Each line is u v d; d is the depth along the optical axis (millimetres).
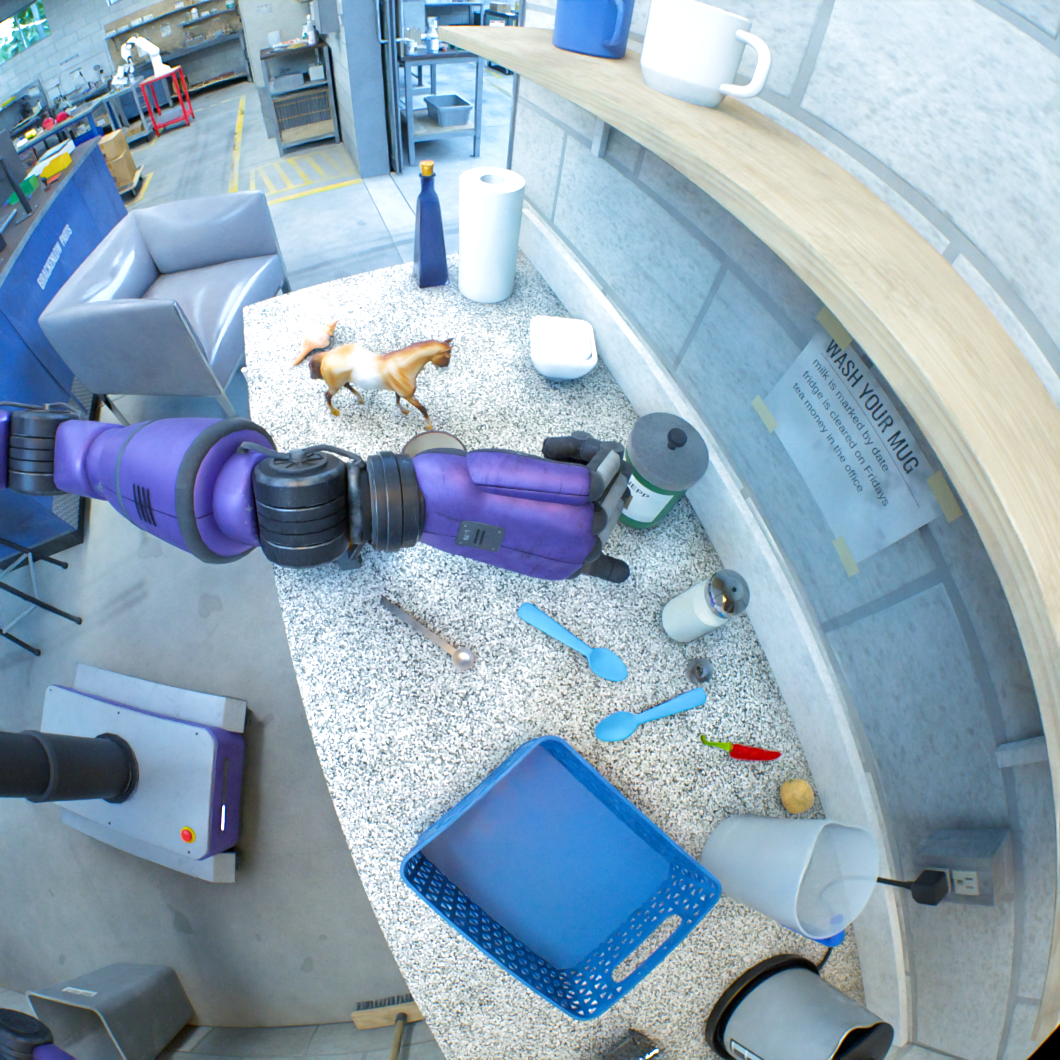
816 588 453
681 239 497
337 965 945
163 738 1002
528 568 448
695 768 480
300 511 364
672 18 202
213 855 955
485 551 439
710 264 469
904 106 160
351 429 685
